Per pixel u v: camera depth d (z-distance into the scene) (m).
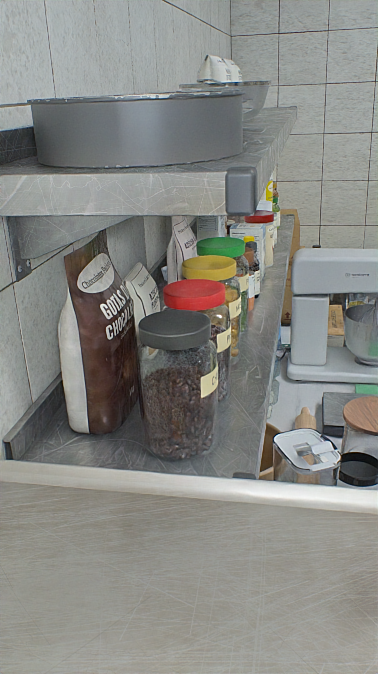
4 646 0.369
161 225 1.445
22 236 0.722
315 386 1.976
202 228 1.402
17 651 0.365
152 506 0.487
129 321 0.796
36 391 0.799
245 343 1.027
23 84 0.732
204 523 0.466
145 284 0.953
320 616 0.380
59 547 0.447
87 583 0.414
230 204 0.542
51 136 0.604
